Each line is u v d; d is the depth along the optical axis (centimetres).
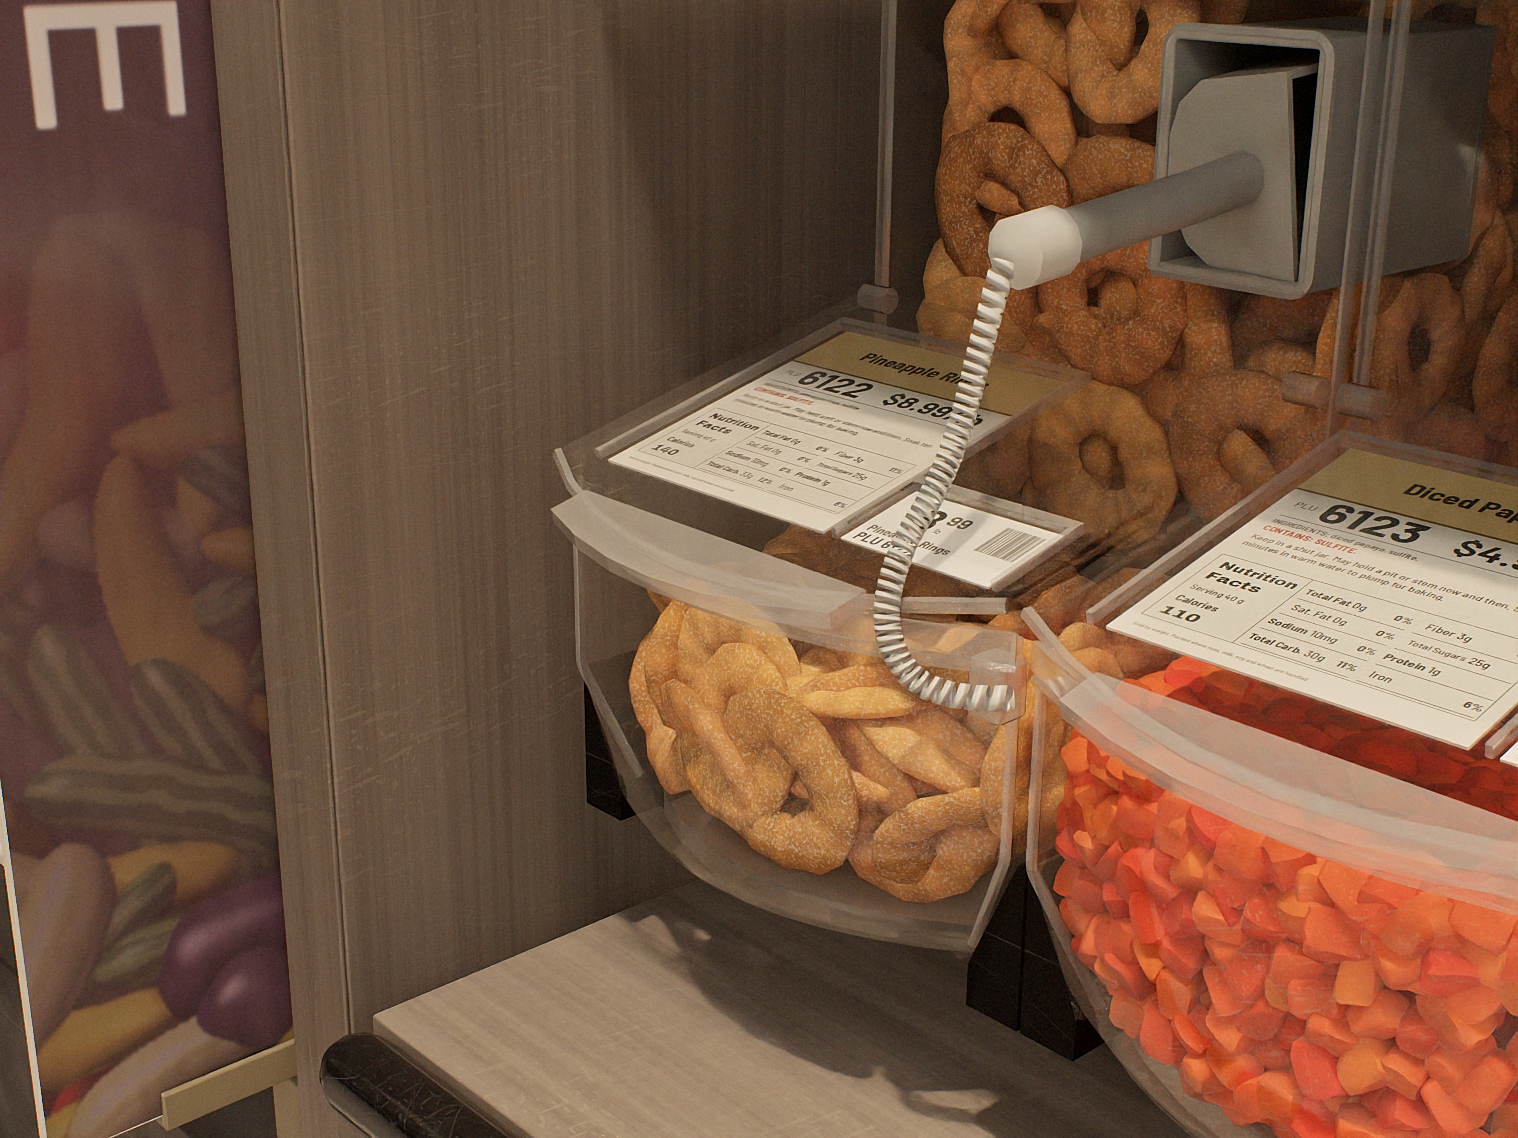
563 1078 63.8
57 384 62.0
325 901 69.1
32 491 62.3
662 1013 67.5
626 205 69.4
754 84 72.0
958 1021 67.1
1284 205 60.2
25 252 60.3
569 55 66.2
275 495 65.3
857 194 76.9
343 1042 65.5
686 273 72.0
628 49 67.8
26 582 62.9
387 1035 66.7
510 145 65.5
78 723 65.4
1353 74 59.2
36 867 65.6
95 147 60.9
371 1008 70.6
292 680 67.3
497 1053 65.1
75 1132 69.2
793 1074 64.1
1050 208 54.8
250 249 62.9
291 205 60.7
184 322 64.4
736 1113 62.1
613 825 76.5
